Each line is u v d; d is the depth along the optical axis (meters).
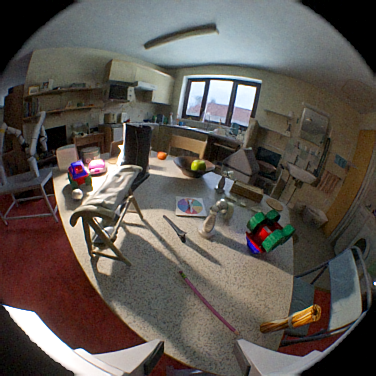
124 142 0.409
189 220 0.380
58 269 0.541
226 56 1.312
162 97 2.347
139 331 0.110
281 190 2.014
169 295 0.185
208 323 0.140
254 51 0.929
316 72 0.622
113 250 0.184
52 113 0.990
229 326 0.128
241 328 0.125
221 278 0.228
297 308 0.262
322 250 1.037
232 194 0.562
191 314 0.155
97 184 0.457
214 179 0.674
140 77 1.682
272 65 1.094
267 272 0.238
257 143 1.931
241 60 1.307
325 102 0.955
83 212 0.136
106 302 0.139
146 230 0.319
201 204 0.453
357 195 0.739
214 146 2.296
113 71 1.248
